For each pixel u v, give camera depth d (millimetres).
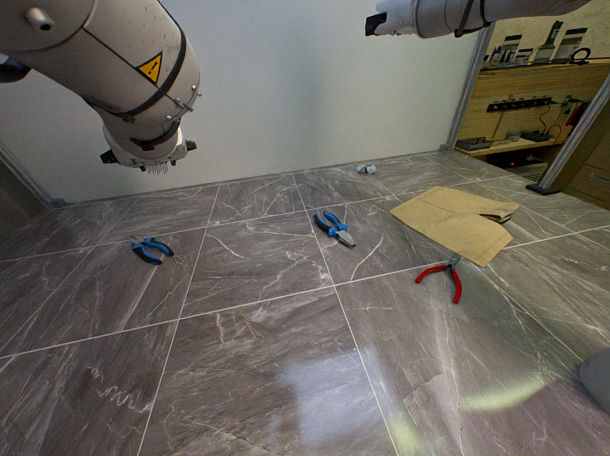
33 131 706
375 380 311
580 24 1619
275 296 438
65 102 681
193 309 426
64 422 296
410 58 806
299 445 263
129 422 291
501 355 326
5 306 464
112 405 308
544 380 298
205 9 627
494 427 264
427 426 268
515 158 1400
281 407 293
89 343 385
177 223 683
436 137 1018
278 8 656
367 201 712
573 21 1652
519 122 1170
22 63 92
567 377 298
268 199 770
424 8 341
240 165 907
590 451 243
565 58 1235
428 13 338
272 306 420
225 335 380
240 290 456
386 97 869
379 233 576
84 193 846
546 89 1089
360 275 466
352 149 967
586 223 552
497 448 250
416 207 660
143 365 349
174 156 365
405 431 266
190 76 152
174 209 758
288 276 478
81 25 79
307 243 563
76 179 813
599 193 1273
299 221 646
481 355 327
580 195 1355
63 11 70
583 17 1599
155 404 306
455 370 314
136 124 205
